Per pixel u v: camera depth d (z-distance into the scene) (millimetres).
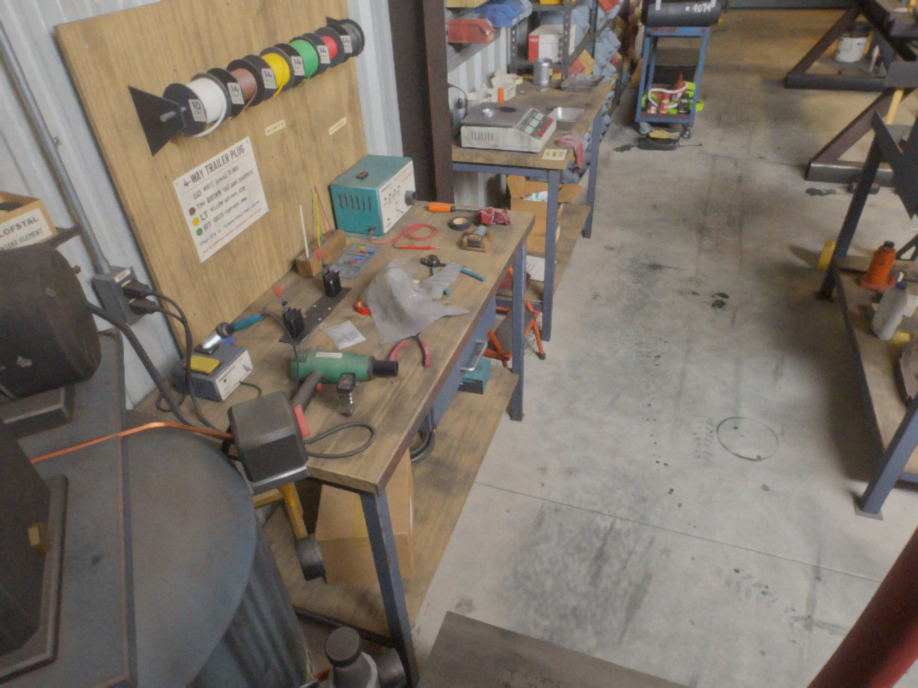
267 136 1584
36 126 1026
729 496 2158
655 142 4884
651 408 2536
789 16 9103
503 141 2455
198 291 1442
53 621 496
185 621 620
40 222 930
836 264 2919
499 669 884
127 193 1210
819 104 5657
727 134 5133
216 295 1503
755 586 1881
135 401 1381
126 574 547
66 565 553
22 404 693
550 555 2006
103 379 771
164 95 1191
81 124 1146
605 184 4422
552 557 2000
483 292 1634
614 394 2617
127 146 1192
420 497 1914
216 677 655
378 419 1260
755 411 2490
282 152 1655
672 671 1693
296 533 855
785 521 2063
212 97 1208
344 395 1214
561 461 2330
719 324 2982
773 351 2793
